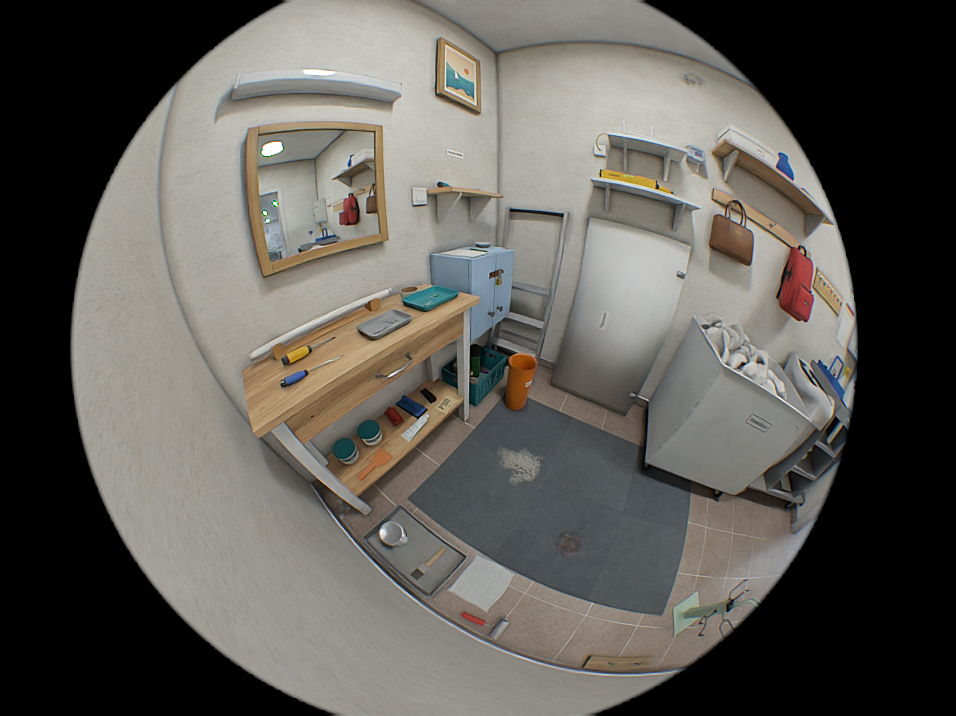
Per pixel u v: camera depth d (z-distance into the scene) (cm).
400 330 68.6
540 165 103.5
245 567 8.9
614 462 100.3
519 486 96.6
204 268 31.3
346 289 77.3
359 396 61.4
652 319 99.7
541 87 67.4
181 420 15.6
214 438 25.1
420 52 37.0
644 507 72.5
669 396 87.9
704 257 68.5
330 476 58.8
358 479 78.8
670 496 71.8
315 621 9.3
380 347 60.7
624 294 106.4
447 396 122.5
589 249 109.9
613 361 123.5
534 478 99.7
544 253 134.2
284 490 46.7
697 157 39.0
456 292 91.6
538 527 77.3
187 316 30.0
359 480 78.4
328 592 19.5
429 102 60.6
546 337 163.7
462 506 88.9
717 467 52.3
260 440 56.4
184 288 27.0
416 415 109.7
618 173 68.8
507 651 24.3
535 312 160.0
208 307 36.0
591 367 134.5
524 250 141.8
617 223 93.5
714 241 55.5
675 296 86.3
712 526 42.4
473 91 69.0
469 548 71.4
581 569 55.4
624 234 93.6
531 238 134.3
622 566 50.1
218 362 42.4
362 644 9.6
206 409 27.4
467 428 129.6
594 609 36.1
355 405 61.1
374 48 24.9
